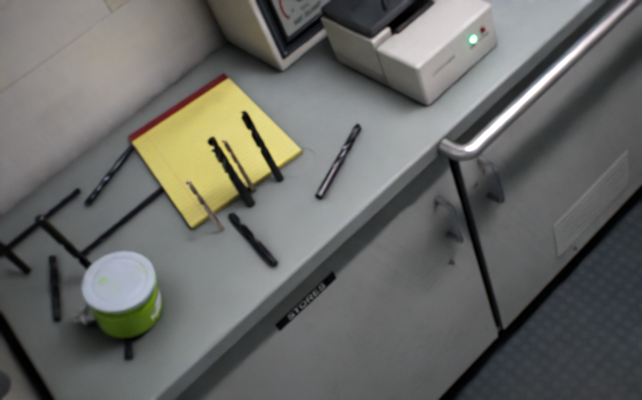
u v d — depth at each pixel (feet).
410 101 3.788
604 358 5.368
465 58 3.727
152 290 3.172
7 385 2.548
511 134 4.157
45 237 3.955
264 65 4.379
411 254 4.042
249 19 4.074
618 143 5.133
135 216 3.847
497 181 4.052
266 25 4.040
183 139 4.107
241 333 3.249
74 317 3.435
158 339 3.267
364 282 3.868
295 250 3.365
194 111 4.246
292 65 4.295
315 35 4.303
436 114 3.668
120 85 4.354
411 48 3.619
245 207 3.645
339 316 3.859
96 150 4.330
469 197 4.169
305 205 3.531
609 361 5.343
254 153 3.849
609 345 5.420
